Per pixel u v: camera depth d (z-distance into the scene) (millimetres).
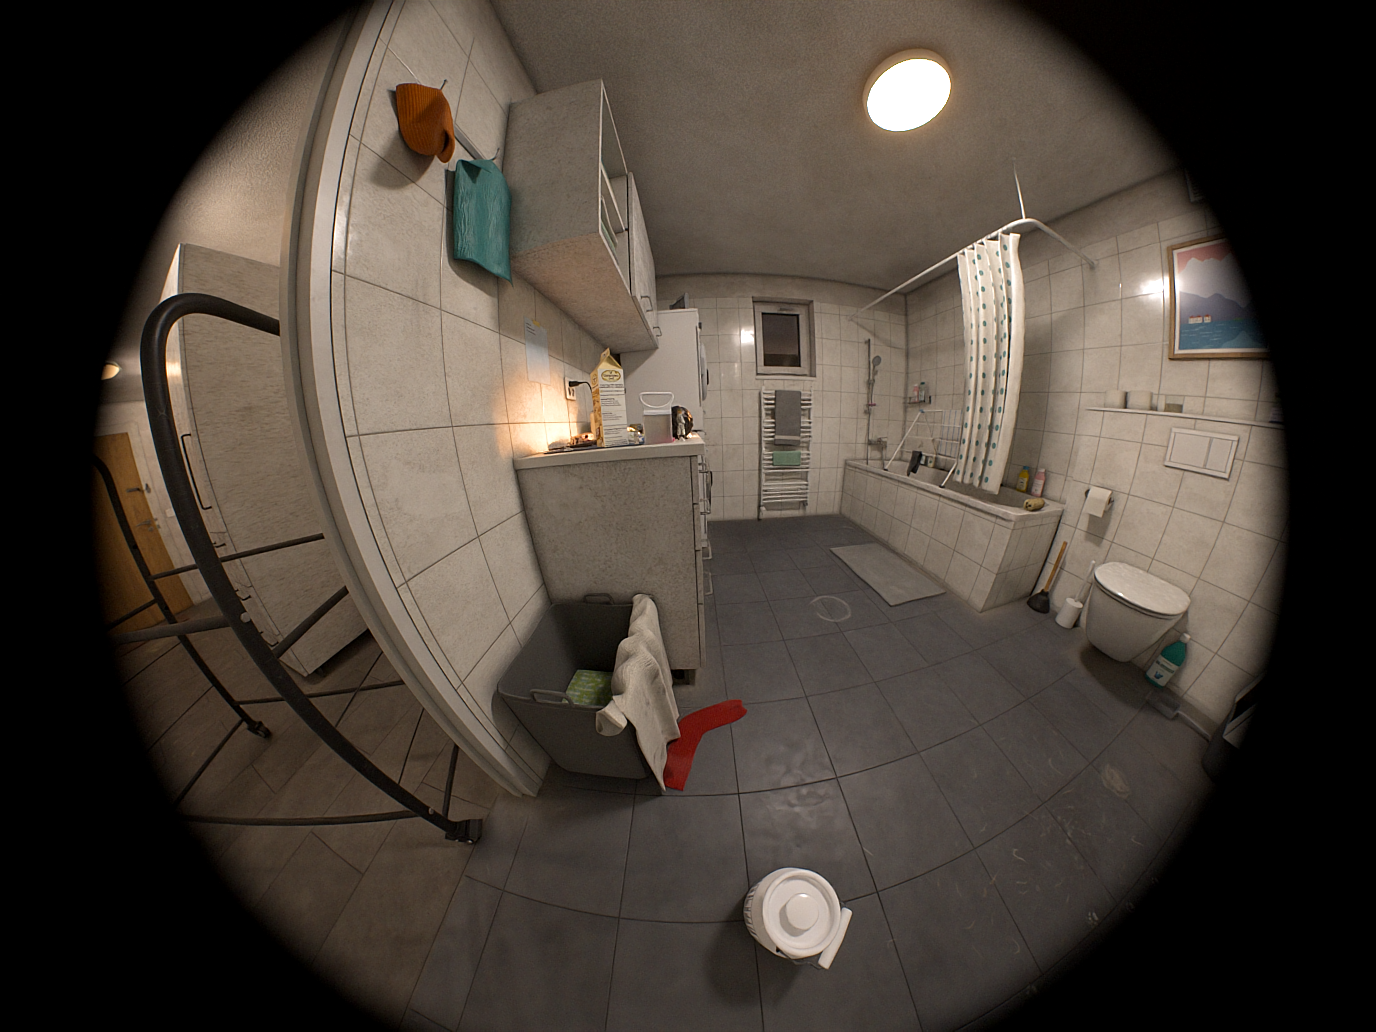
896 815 389
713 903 289
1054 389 837
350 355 213
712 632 1195
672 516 706
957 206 734
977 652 786
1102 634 417
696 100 488
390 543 299
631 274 824
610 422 672
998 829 248
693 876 347
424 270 298
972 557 1065
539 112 328
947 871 226
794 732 694
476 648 457
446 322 381
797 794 511
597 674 806
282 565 550
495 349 544
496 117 289
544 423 815
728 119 570
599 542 731
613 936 220
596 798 523
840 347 2094
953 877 208
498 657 519
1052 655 610
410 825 320
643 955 190
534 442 757
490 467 560
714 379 2218
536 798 496
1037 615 832
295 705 152
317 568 718
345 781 334
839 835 387
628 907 279
